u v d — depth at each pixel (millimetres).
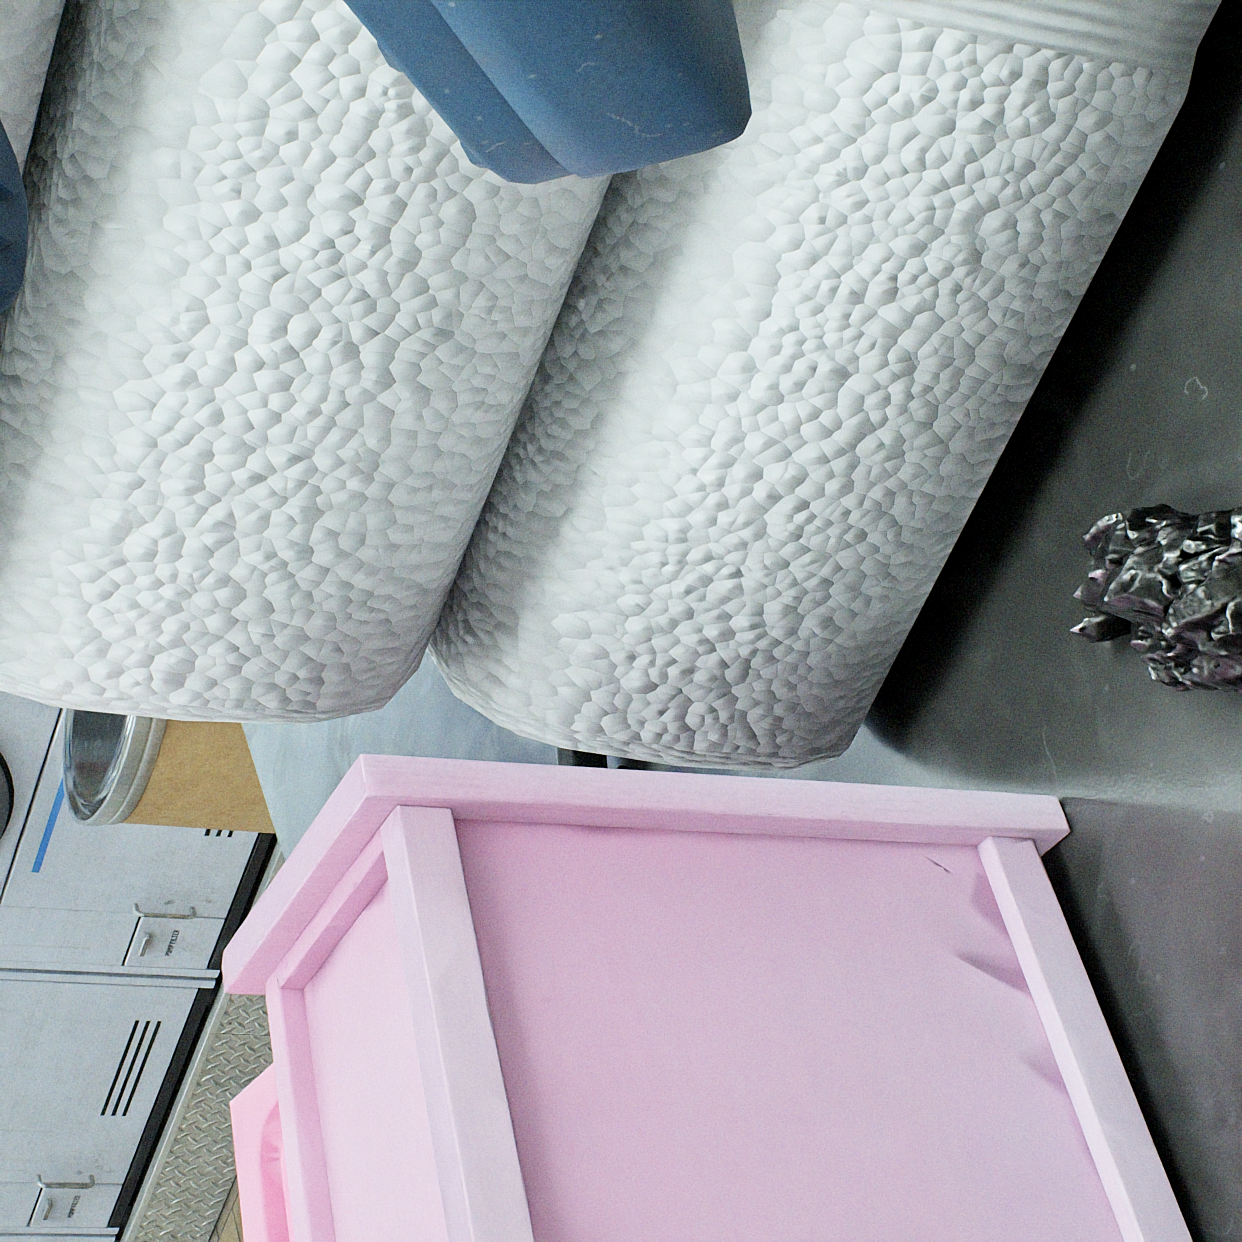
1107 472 283
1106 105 262
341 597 278
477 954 240
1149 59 261
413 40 105
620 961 248
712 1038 245
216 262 249
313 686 284
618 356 276
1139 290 284
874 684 308
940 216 264
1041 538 294
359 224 249
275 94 240
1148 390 279
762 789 266
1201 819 257
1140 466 278
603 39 105
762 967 254
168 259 250
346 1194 256
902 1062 251
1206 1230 245
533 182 118
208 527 267
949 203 263
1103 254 278
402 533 275
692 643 292
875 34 252
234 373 257
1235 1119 244
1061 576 289
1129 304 285
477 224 253
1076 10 255
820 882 265
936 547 296
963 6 252
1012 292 273
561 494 285
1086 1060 256
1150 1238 242
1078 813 277
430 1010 234
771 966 254
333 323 255
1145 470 277
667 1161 233
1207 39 280
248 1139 296
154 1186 4476
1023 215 267
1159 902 261
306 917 270
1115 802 271
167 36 239
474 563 299
